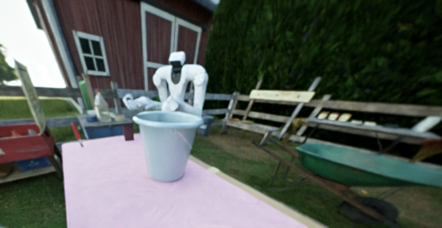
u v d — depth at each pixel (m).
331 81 3.114
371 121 2.740
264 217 0.432
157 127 0.370
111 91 2.257
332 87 3.223
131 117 2.716
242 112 4.389
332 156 1.525
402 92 2.391
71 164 0.662
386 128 2.066
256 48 3.970
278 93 3.415
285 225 0.409
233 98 4.345
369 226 1.297
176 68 1.038
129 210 0.430
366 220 1.273
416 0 2.331
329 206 1.508
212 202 0.480
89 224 0.380
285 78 3.583
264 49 3.896
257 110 4.789
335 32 2.949
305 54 3.247
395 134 1.917
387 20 2.478
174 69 1.051
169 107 0.916
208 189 0.544
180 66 1.021
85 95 1.695
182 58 0.960
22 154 1.313
